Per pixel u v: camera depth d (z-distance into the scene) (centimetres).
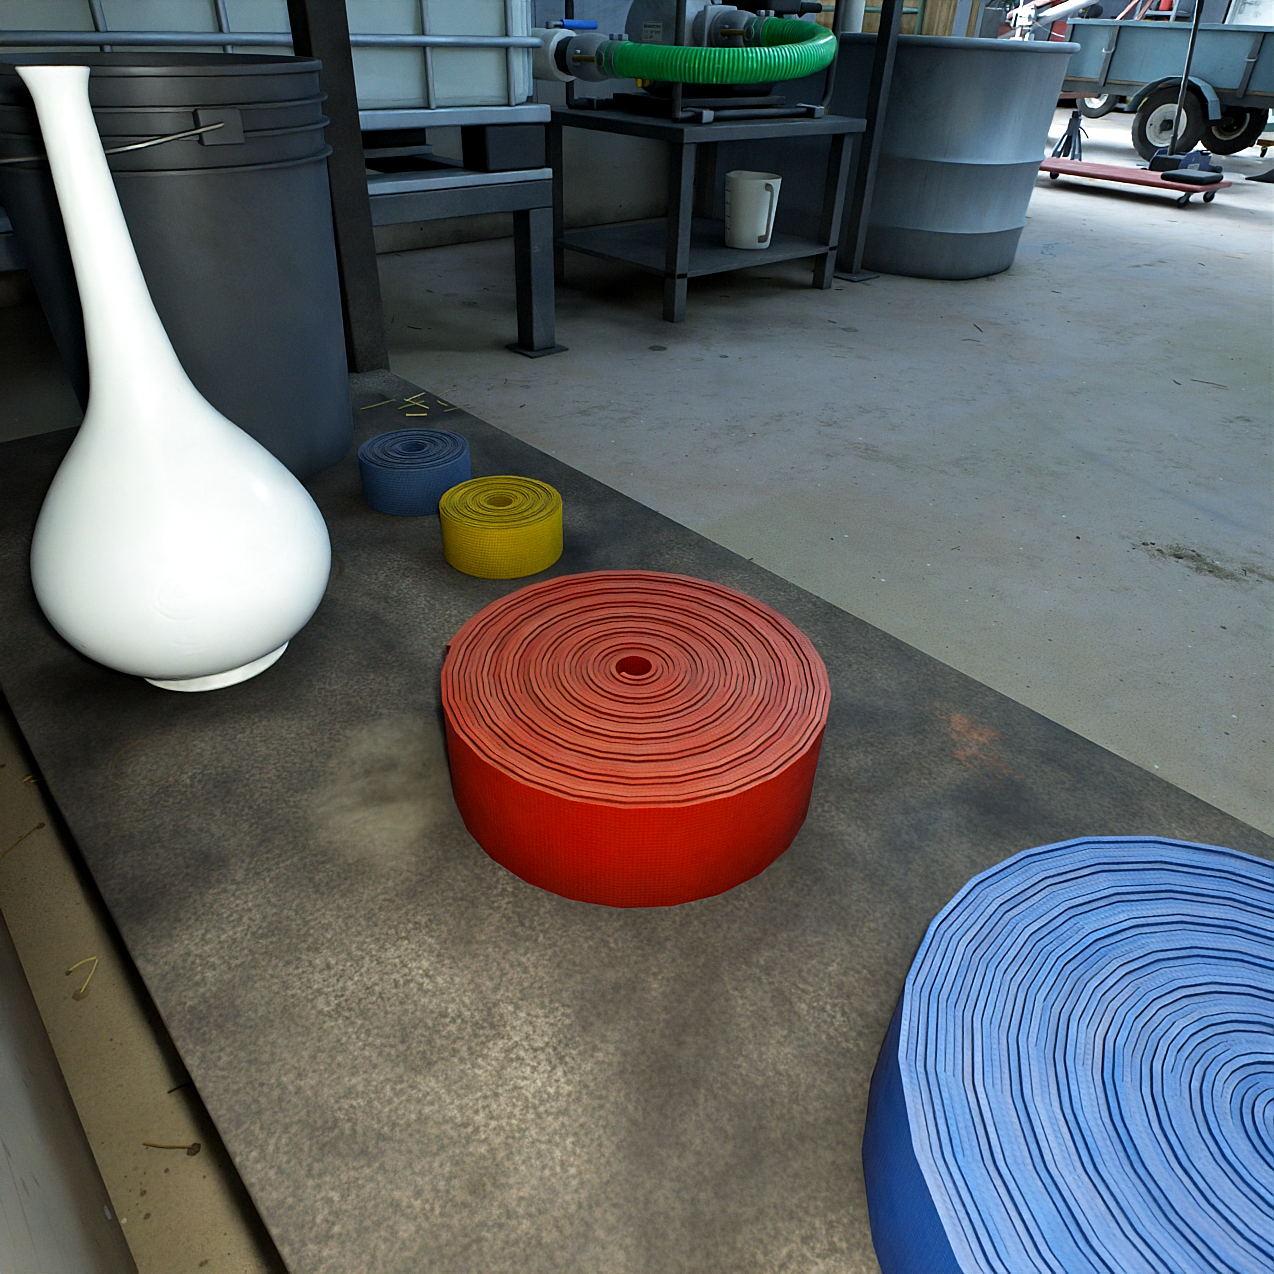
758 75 160.6
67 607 54.7
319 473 93.7
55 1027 63.1
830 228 239.0
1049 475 148.3
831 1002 44.7
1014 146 245.4
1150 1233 29.1
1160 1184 30.3
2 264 123.8
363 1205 36.3
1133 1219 29.4
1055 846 43.2
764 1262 35.1
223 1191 54.7
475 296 231.0
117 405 53.4
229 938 46.6
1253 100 511.1
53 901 72.0
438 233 276.7
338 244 110.6
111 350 52.2
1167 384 190.1
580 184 302.8
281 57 87.8
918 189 251.3
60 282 76.7
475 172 167.4
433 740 59.9
